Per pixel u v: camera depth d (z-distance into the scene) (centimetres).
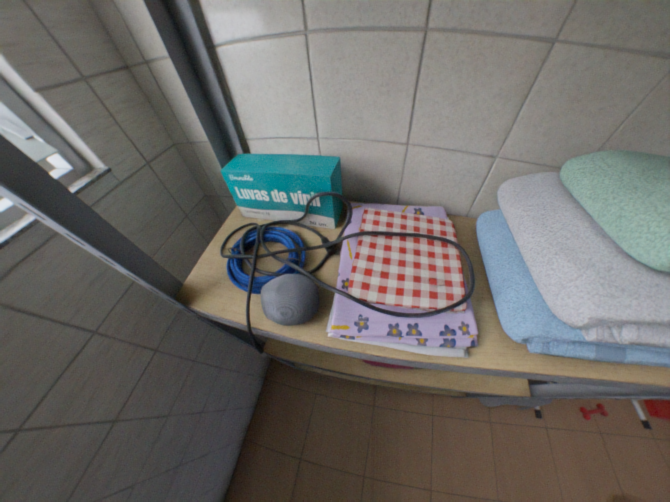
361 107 28.3
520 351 22.1
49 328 22.4
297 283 24.9
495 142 27.2
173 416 44.6
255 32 22.3
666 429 67.6
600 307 13.3
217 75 27.3
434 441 78.7
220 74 27.1
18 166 11.9
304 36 22.1
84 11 20.4
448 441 78.1
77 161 26.3
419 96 25.3
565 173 19.6
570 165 19.0
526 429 76.9
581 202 17.8
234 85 28.3
